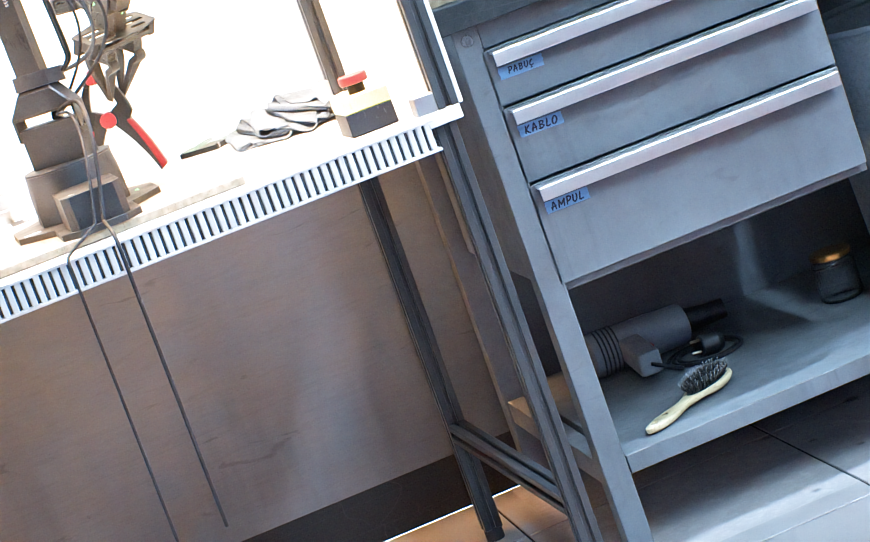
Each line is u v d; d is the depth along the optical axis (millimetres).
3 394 3848
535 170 3371
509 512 3953
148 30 3498
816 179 3477
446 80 3076
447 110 3081
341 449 3997
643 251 3426
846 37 3613
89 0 3420
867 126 3656
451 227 3941
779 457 3747
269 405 3958
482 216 3120
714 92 3422
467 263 3955
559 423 3181
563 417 3780
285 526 3989
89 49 3223
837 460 3637
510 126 3354
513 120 3354
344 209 3949
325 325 3965
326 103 3386
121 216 2986
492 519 3831
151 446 3918
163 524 3938
